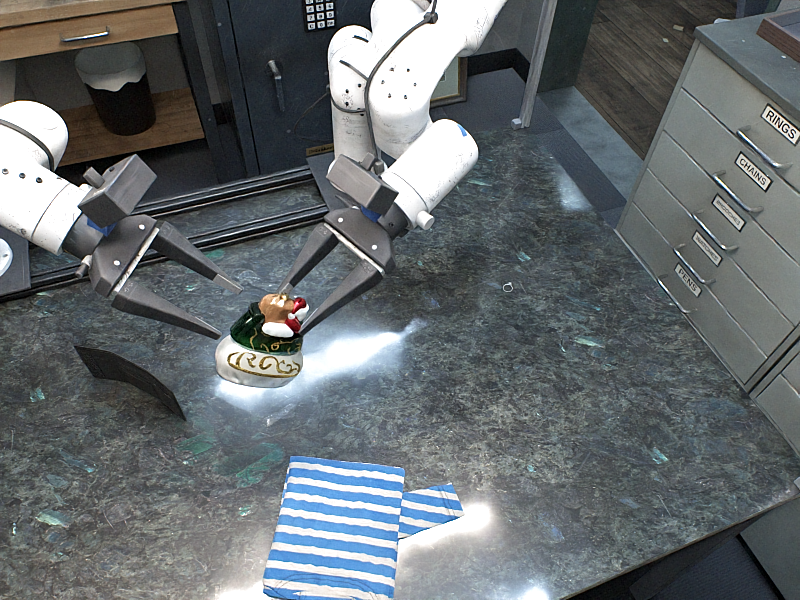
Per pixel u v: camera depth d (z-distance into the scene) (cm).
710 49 131.7
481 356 110.9
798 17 133.5
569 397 106.3
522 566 89.3
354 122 118.1
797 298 128.8
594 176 255.4
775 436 102.8
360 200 68.6
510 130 150.6
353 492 94.3
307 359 109.6
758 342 141.8
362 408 104.0
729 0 349.1
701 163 143.9
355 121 117.9
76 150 225.4
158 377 106.7
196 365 108.3
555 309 117.7
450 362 110.0
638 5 343.1
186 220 129.6
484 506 94.5
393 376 107.9
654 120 279.6
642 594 151.3
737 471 98.9
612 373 109.4
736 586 159.9
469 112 279.8
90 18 163.1
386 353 110.8
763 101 124.2
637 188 168.0
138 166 64.2
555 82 289.0
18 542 89.6
